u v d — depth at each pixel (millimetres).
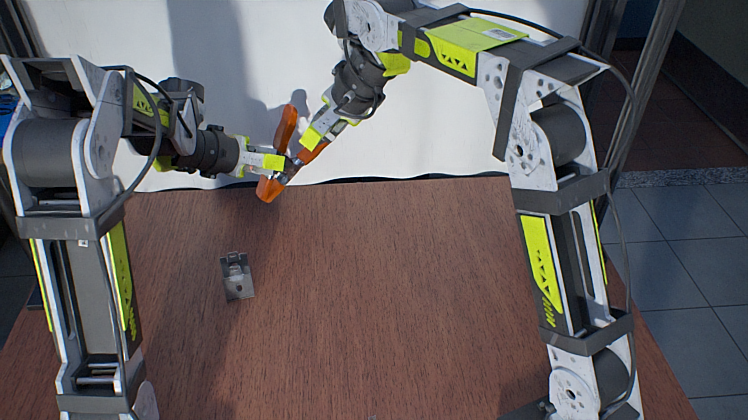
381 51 643
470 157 1044
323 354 766
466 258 905
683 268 1896
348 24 673
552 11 865
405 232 949
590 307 586
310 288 854
